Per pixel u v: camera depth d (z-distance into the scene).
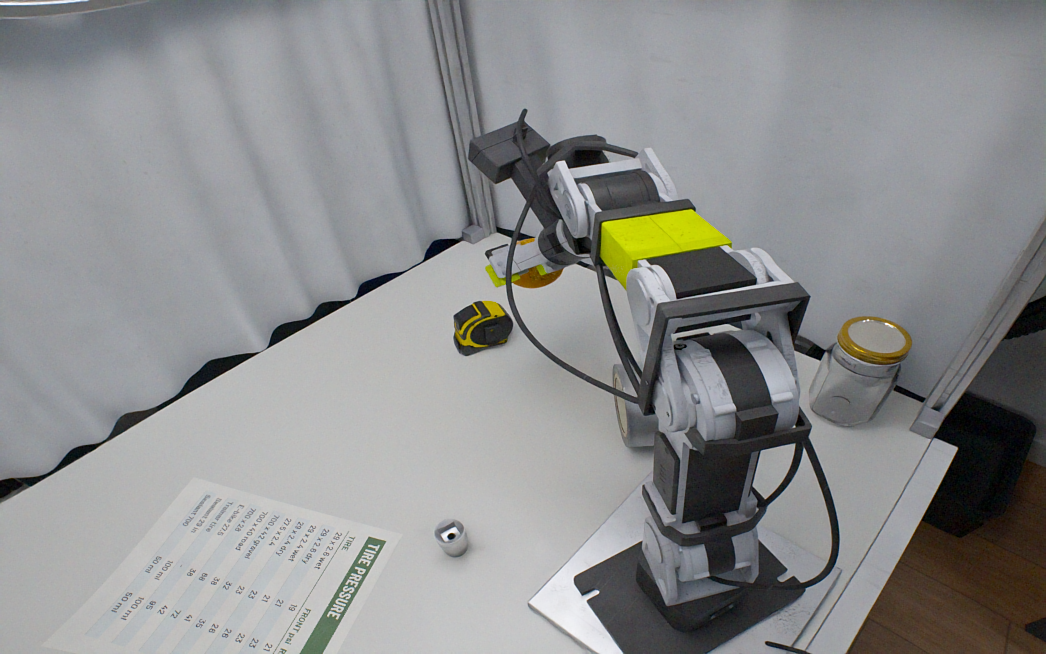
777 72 0.627
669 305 0.331
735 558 0.467
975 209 0.580
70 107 0.594
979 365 0.642
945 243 0.621
